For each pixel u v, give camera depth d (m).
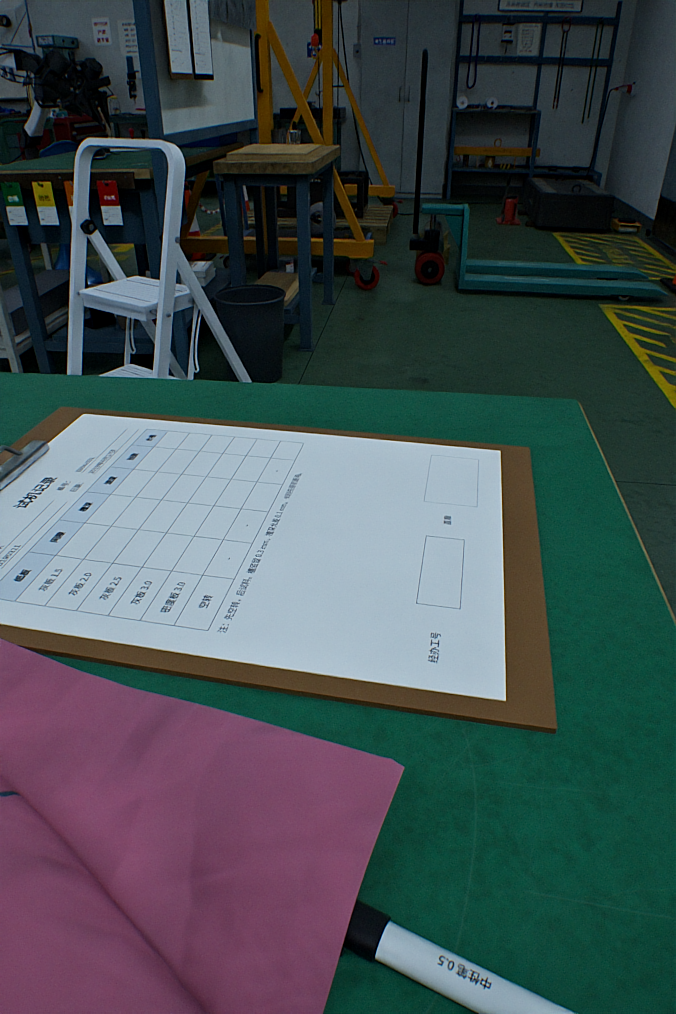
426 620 0.292
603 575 0.323
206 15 2.262
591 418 2.378
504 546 0.339
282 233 4.421
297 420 0.470
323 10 5.041
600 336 3.156
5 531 0.348
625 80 6.443
